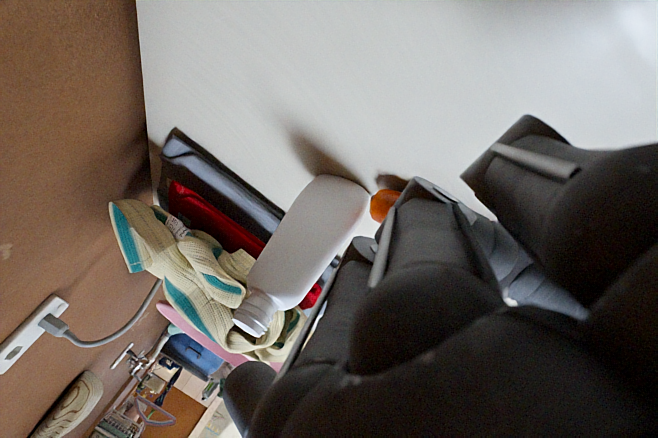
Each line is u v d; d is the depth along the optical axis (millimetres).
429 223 71
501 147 65
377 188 289
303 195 298
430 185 93
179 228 395
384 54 201
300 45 224
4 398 634
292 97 260
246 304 249
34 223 365
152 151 445
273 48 235
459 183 244
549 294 102
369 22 191
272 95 269
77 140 338
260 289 251
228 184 379
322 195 290
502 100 188
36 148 298
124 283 833
